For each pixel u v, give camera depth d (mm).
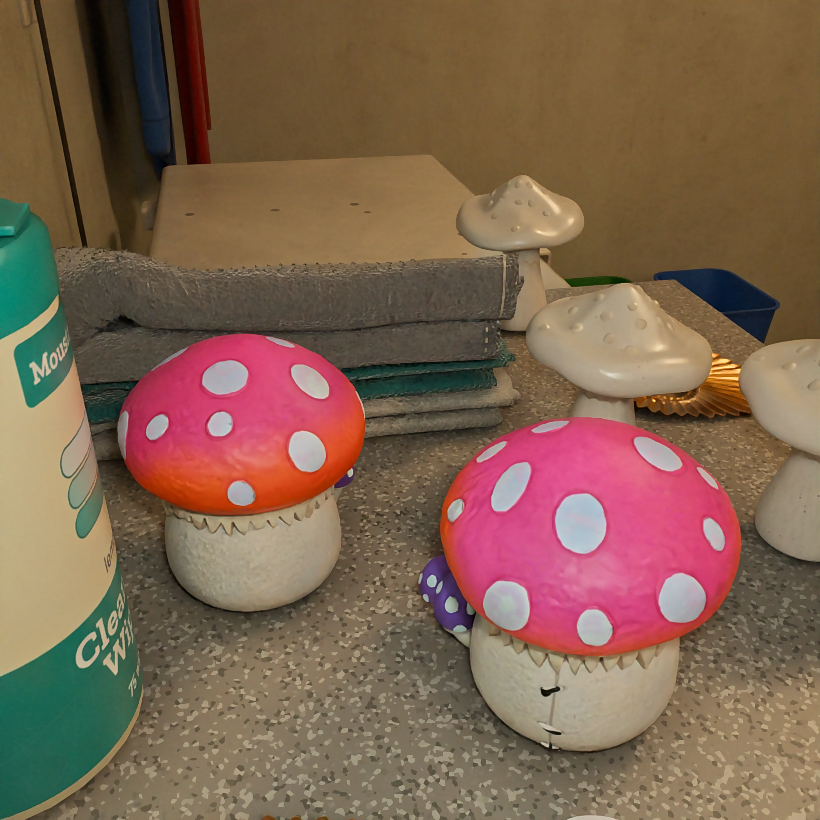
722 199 2256
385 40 1866
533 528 267
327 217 1116
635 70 2026
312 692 341
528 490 275
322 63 1861
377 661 356
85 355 455
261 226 1079
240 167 1351
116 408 478
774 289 2443
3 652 252
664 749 319
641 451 282
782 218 2328
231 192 1219
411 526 438
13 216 231
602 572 256
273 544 356
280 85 1864
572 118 2051
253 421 323
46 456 244
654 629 260
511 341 640
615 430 290
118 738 308
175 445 321
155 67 1337
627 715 298
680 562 260
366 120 1944
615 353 403
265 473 320
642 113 2085
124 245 1579
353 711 333
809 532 404
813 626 377
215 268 942
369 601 388
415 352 479
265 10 1783
